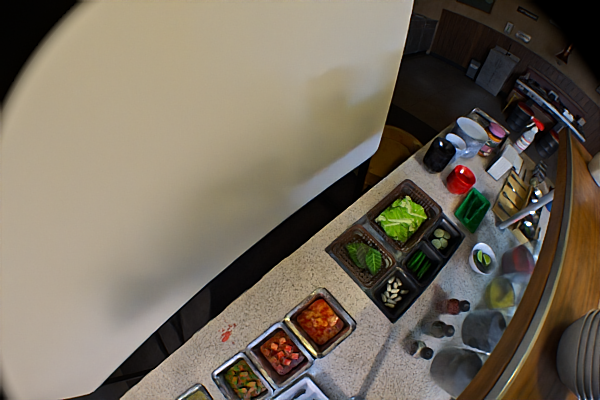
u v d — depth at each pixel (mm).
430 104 2114
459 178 588
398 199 693
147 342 1427
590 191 139
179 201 328
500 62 1653
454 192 617
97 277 275
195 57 160
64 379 310
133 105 154
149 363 1359
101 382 526
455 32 1986
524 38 1027
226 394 498
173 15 99
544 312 102
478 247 537
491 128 566
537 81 1410
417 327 518
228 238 536
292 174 514
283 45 213
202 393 522
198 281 585
